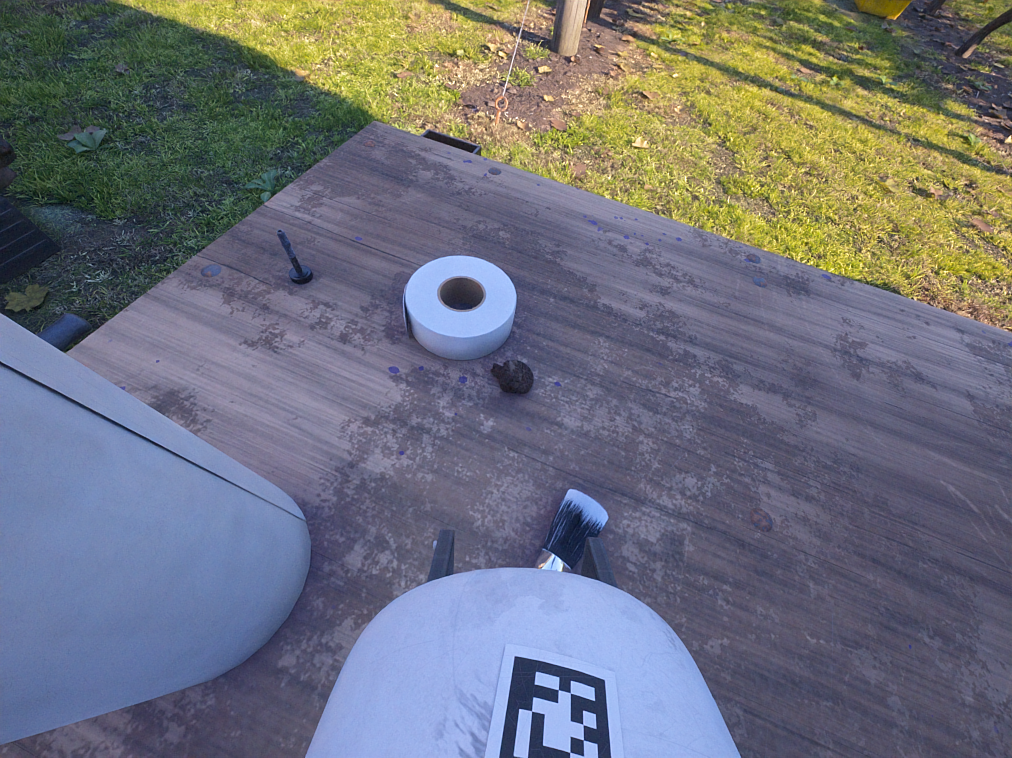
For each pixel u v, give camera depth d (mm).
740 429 288
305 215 360
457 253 355
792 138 1832
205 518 124
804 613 225
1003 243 1555
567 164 1453
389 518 228
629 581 224
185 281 303
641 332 329
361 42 1905
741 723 195
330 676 187
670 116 1872
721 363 321
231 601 142
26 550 73
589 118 1753
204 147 1317
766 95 2098
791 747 192
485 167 436
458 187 410
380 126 457
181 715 174
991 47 3243
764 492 263
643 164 1587
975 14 3936
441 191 403
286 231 346
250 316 293
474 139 1553
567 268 361
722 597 225
